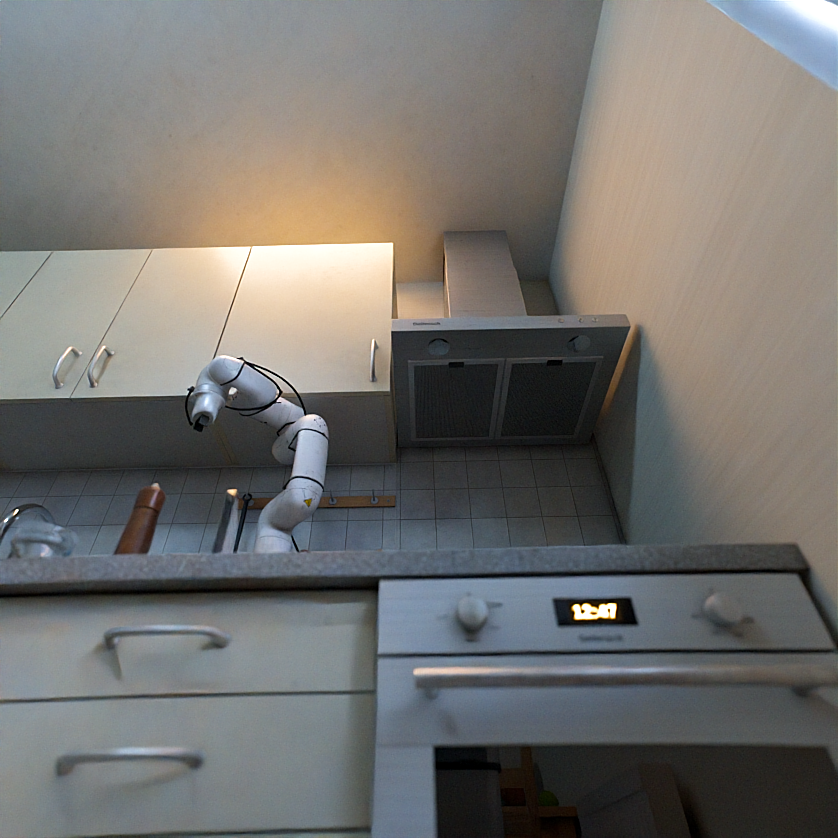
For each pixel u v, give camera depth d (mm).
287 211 2059
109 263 1866
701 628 732
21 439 1575
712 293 1027
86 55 1675
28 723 714
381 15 1599
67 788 667
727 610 725
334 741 690
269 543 1163
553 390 1512
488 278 1904
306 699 722
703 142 1049
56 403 1461
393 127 1834
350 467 1668
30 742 700
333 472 1657
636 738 649
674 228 1171
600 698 678
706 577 779
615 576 783
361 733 695
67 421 1516
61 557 824
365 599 811
